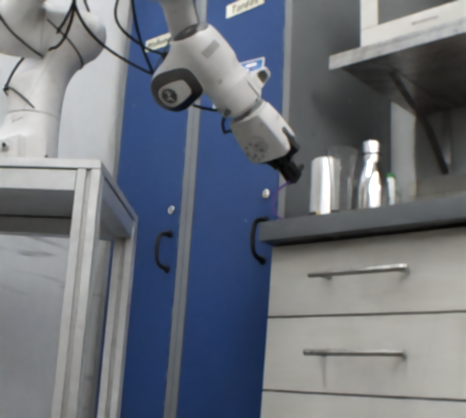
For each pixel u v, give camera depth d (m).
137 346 1.936
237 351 1.679
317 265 1.422
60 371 1.215
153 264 1.944
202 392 1.738
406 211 1.248
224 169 1.807
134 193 2.051
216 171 1.826
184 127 1.941
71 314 1.229
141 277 1.971
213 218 1.808
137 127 2.090
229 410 1.666
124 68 2.183
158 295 1.909
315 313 1.407
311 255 1.437
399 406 1.238
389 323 1.282
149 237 1.973
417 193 1.872
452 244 1.213
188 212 1.877
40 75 1.475
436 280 1.226
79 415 1.221
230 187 1.782
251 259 1.694
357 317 1.334
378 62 1.648
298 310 1.438
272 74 1.736
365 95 1.898
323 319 1.390
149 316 1.921
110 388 1.551
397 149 1.946
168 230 1.916
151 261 1.952
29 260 2.003
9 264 1.963
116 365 1.549
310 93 1.740
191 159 1.901
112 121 2.213
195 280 1.819
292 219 1.437
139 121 2.088
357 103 1.870
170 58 1.422
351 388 1.318
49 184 1.277
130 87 2.146
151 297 1.928
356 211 1.327
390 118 1.972
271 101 1.725
